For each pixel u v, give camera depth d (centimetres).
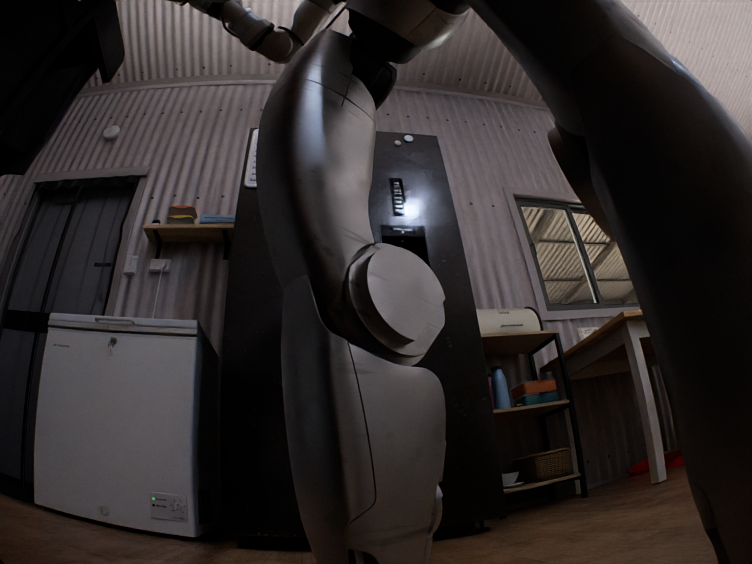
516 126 325.7
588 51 14.6
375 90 45.4
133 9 240.9
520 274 249.0
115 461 116.0
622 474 189.0
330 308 28.4
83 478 109.1
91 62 51.5
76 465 110.8
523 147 313.7
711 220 10.0
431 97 326.5
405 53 43.9
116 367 133.8
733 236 9.3
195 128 272.4
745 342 8.5
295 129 32.3
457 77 326.9
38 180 227.6
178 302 206.6
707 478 8.5
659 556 41.3
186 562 74.1
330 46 39.5
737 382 8.4
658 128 11.9
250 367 131.6
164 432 125.9
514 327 195.4
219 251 227.5
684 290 10.6
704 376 9.5
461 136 305.6
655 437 129.6
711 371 9.3
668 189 11.4
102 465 113.8
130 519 106.2
